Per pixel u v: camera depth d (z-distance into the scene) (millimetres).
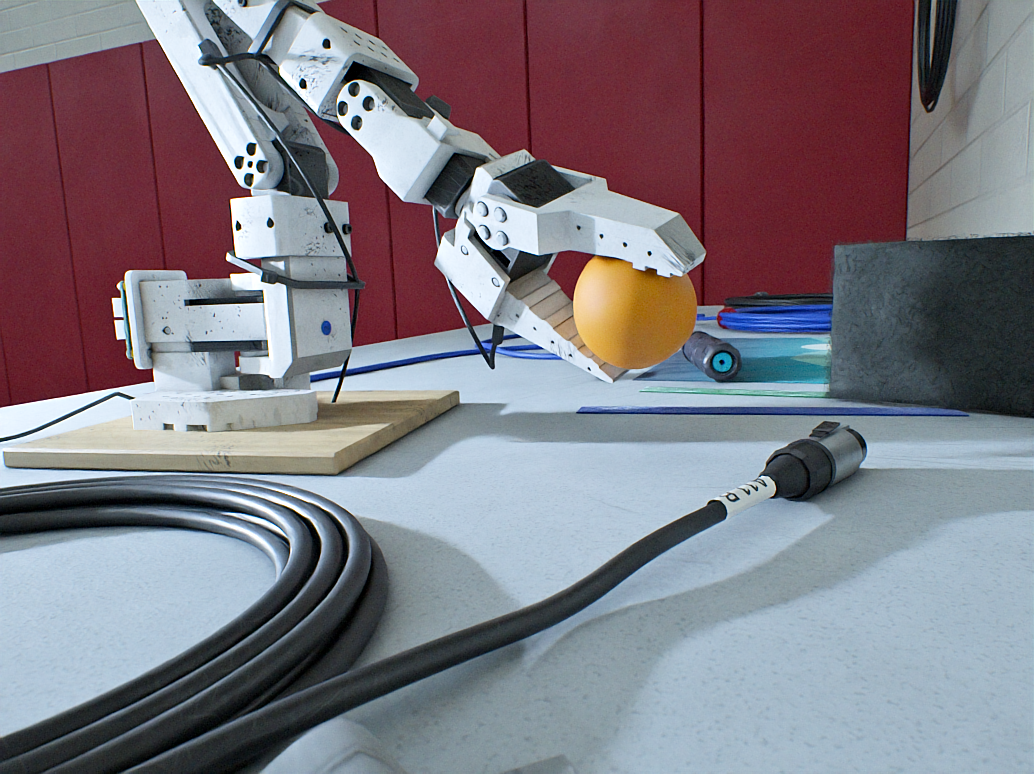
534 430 375
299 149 356
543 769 115
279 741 115
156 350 393
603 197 281
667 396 462
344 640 149
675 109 2442
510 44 2622
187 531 239
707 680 140
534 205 287
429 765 118
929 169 1792
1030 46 925
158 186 3343
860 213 2280
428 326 2920
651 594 178
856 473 275
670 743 122
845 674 140
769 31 2301
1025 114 942
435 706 135
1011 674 138
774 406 414
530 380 559
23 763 105
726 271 2458
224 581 197
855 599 171
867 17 2195
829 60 2250
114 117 3381
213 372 389
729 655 149
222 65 337
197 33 346
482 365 669
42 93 3532
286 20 327
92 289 3602
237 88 334
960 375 375
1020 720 124
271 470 306
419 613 173
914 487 255
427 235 2861
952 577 181
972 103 1284
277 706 116
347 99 315
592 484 274
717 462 298
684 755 118
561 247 282
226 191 3200
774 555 199
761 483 227
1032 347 353
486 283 318
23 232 3728
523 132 2652
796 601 171
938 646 149
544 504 252
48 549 227
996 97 1104
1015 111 992
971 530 212
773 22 2293
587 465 302
